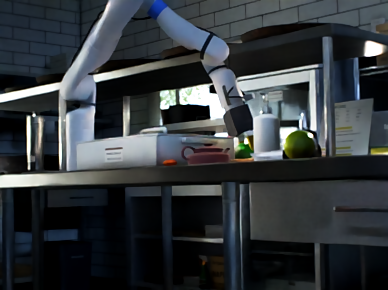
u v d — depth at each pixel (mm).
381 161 1464
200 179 1843
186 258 5945
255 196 1723
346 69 3948
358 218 1515
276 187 1677
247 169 1727
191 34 2292
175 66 2622
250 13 5106
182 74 2803
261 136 1962
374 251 4028
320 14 4666
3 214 2645
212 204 5740
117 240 6154
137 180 2026
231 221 1825
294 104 4552
